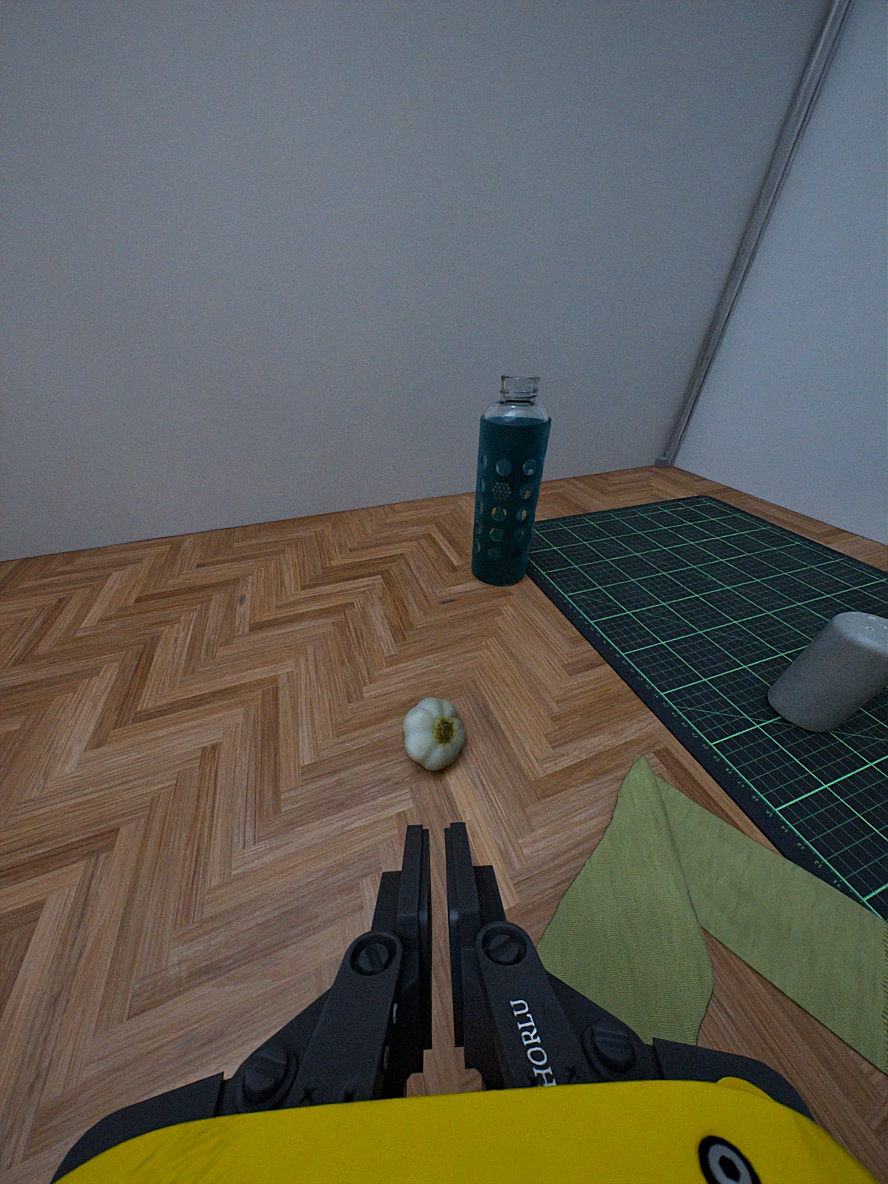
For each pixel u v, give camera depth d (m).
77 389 0.420
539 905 0.206
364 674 0.338
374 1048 0.057
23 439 0.428
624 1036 0.061
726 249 0.594
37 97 0.310
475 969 0.076
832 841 0.229
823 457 0.574
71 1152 0.052
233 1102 0.056
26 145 0.321
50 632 0.381
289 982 0.182
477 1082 0.158
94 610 0.409
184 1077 0.159
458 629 0.387
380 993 0.066
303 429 0.527
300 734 0.289
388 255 0.450
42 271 0.364
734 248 0.598
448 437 0.610
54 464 0.451
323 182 0.396
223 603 0.420
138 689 0.323
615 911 0.202
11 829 0.235
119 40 0.309
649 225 0.534
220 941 0.194
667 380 0.699
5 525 0.469
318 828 0.236
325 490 0.588
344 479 0.589
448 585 0.450
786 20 0.456
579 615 0.401
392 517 0.600
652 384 0.692
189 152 0.354
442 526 0.575
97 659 0.351
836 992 0.178
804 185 0.530
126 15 0.303
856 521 0.555
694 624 0.390
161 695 0.318
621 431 0.730
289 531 0.560
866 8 0.448
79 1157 0.052
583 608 0.411
